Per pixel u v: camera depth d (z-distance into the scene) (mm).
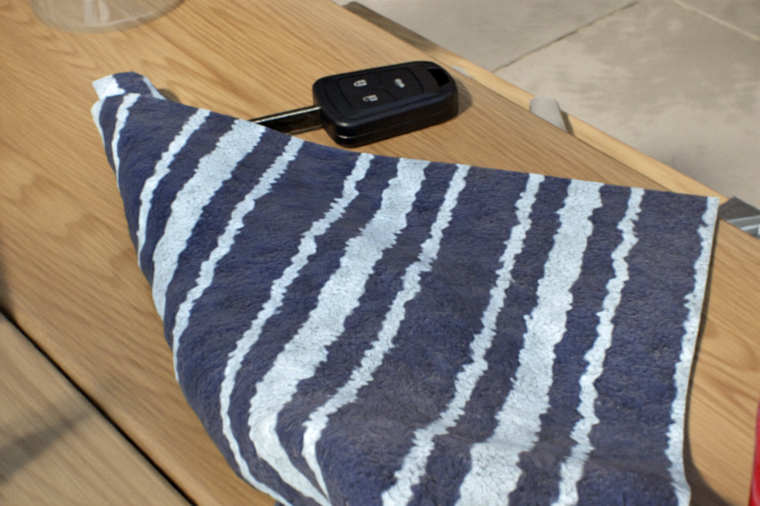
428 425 400
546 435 430
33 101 628
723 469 440
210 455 456
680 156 1929
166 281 491
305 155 571
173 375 486
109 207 563
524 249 523
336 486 364
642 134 1974
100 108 586
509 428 427
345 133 581
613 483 371
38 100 628
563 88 2076
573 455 407
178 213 515
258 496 441
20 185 578
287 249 493
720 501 430
